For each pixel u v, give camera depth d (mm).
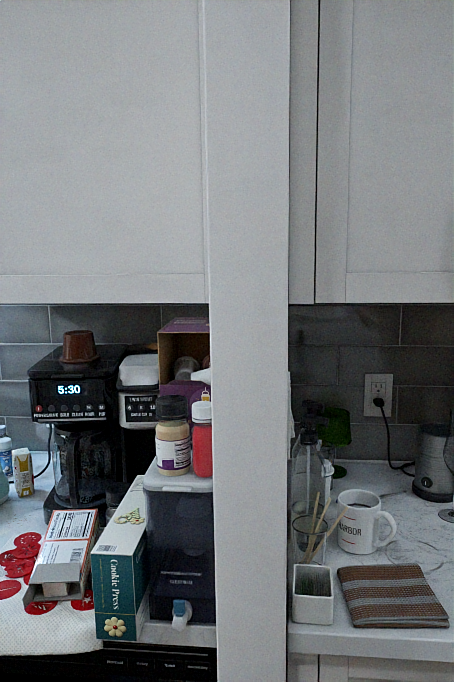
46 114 1047
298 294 1062
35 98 1043
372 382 1409
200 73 999
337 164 1006
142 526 881
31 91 1041
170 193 1053
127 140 1041
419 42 958
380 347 1395
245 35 630
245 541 756
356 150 1004
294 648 852
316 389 1433
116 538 848
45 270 1108
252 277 683
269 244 673
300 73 984
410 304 1367
